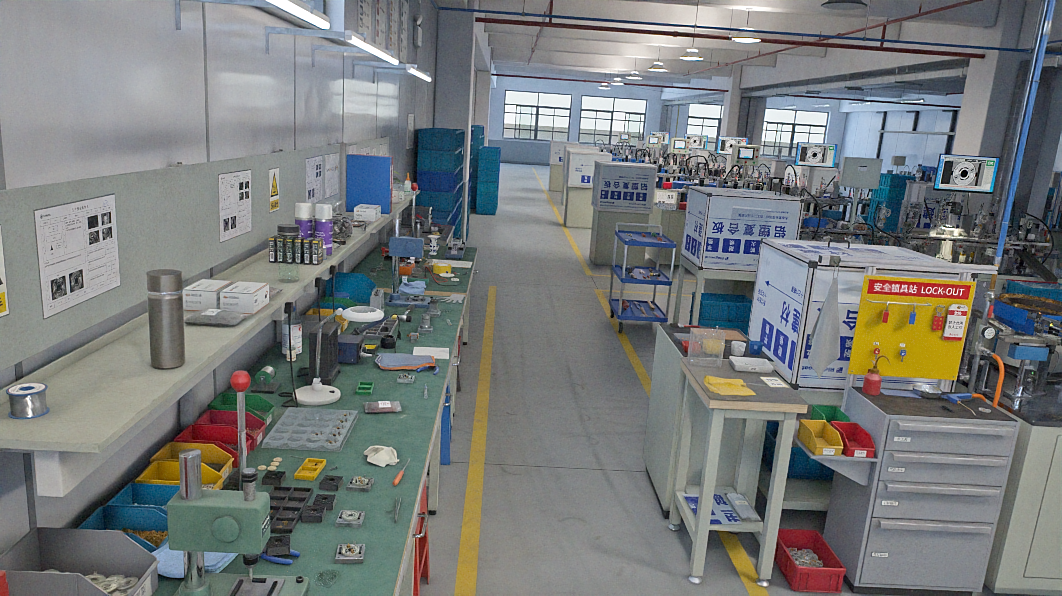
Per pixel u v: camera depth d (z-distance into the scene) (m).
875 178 6.571
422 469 2.144
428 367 2.996
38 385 1.343
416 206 6.719
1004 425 2.863
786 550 3.108
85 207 1.596
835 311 3.025
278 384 2.689
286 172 3.054
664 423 3.591
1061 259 10.109
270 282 2.439
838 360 3.277
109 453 1.427
